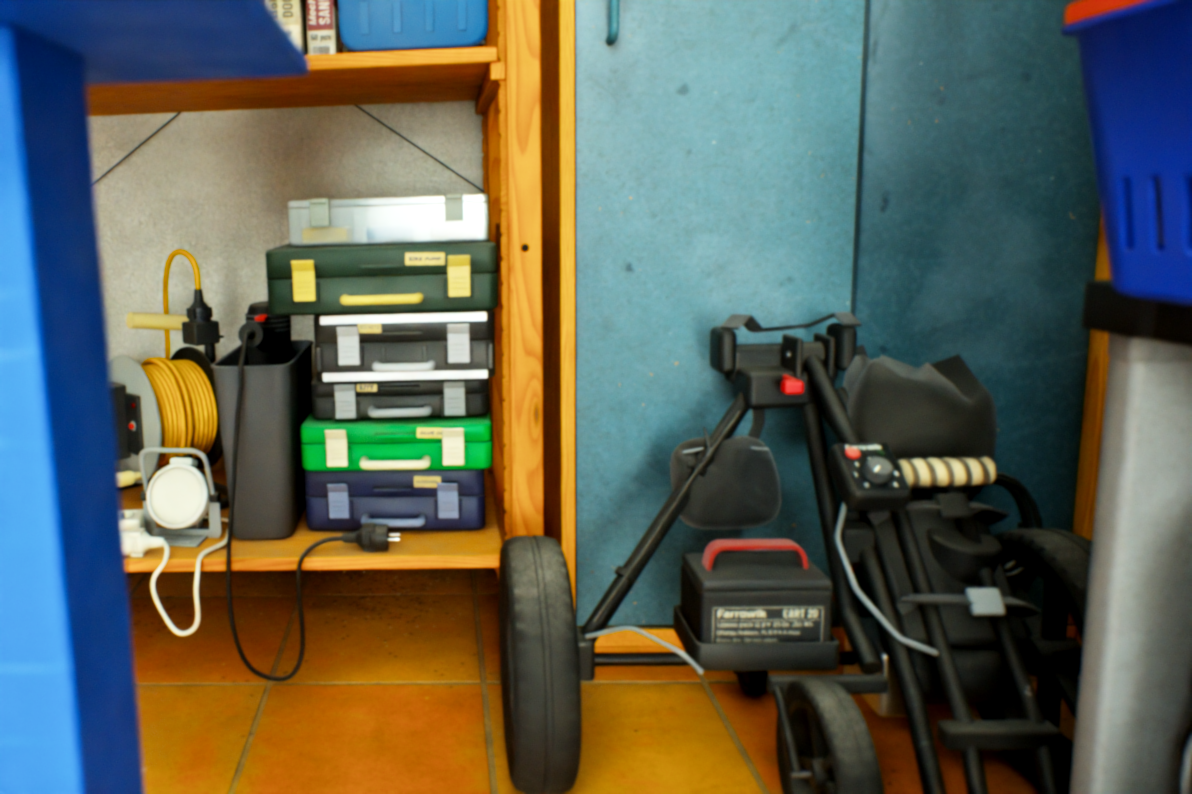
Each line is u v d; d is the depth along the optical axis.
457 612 1.645
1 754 0.494
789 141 1.331
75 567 0.496
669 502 1.190
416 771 1.190
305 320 1.811
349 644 1.540
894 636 1.038
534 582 1.061
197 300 1.521
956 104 1.328
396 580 1.795
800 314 1.369
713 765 1.181
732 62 1.317
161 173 1.779
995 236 1.354
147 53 0.527
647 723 1.280
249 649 1.536
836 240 1.349
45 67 0.475
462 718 1.309
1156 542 0.785
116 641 0.558
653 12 1.312
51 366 0.472
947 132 1.335
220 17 0.435
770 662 1.058
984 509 1.058
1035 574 1.181
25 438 0.465
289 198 1.773
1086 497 1.388
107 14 0.420
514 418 1.288
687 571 1.125
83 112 0.528
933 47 1.317
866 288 1.376
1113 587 0.797
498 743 1.245
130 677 0.582
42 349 0.461
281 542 1.404
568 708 1.006
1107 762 0.819
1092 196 1.338
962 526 1.098
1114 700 0.810
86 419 0.519
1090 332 1.370
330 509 1.421
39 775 0.495
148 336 1.832
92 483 0.525
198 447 1.586
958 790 1.115
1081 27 0.676
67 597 0.484
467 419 1.397
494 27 1.650
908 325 1.382
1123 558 0.789
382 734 1.276
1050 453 1.401
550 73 1.431
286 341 1.541
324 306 1.336
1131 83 0.642
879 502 1.021
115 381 1.574
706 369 1.390
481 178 1.746
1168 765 0.816
